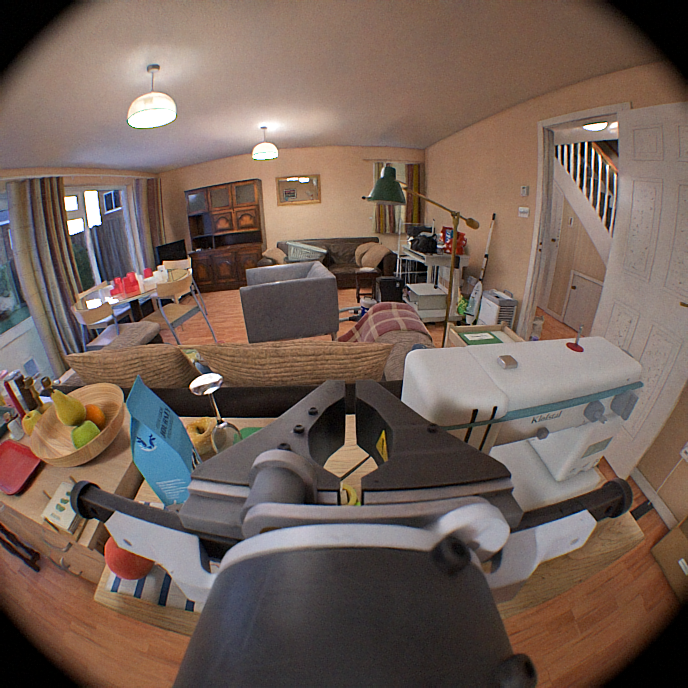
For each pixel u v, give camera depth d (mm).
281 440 86
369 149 3970
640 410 906
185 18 587
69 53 424
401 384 785
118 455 464
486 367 297
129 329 1409
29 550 537
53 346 1938
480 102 1746
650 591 381
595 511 50
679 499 577
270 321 1963
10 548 420
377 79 1557
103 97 975
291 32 903
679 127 382
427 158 3946
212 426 557
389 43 1037
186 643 524
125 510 56
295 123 2628
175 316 2180
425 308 3042
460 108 1982
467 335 1090
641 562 526
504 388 262
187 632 217
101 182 2512
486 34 775
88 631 404
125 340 1280
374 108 2220
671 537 457
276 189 4179
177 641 520
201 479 65
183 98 1454
